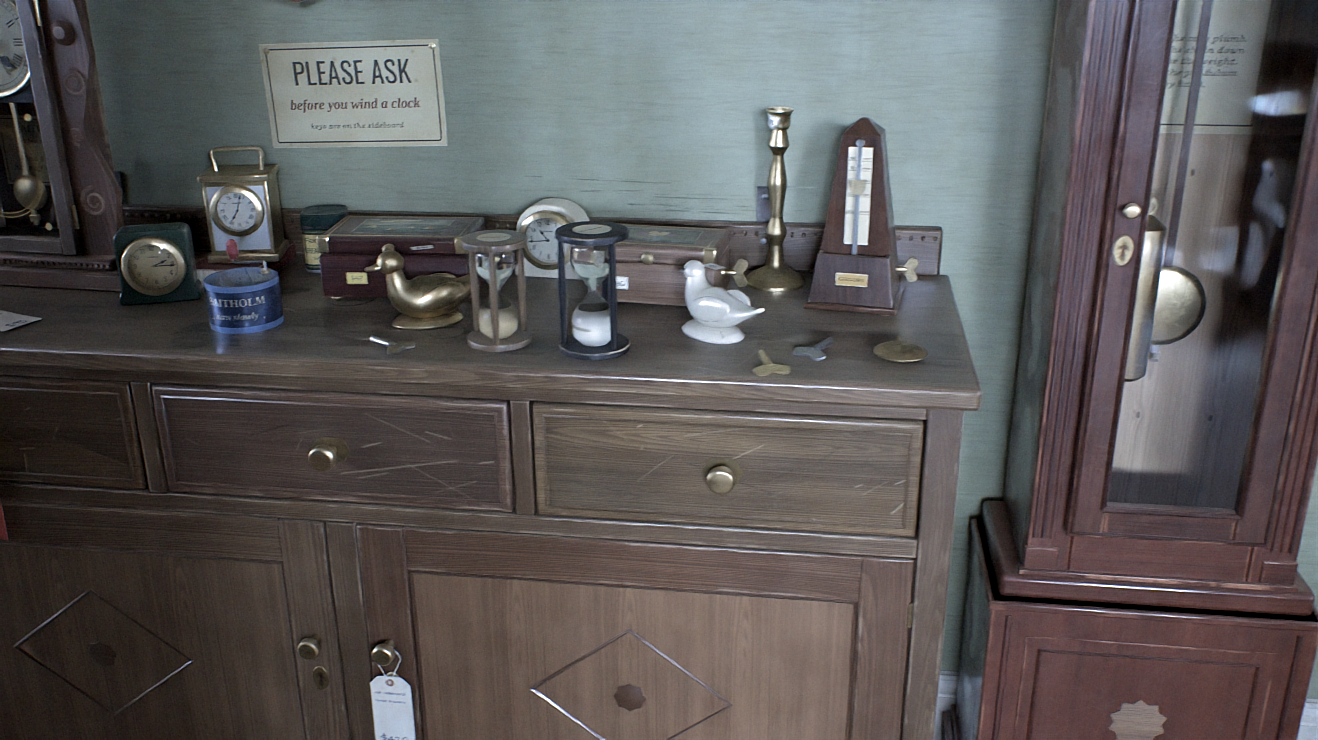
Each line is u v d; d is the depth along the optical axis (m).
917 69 1.642
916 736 1.517
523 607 1.536
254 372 1.441
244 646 1.621
